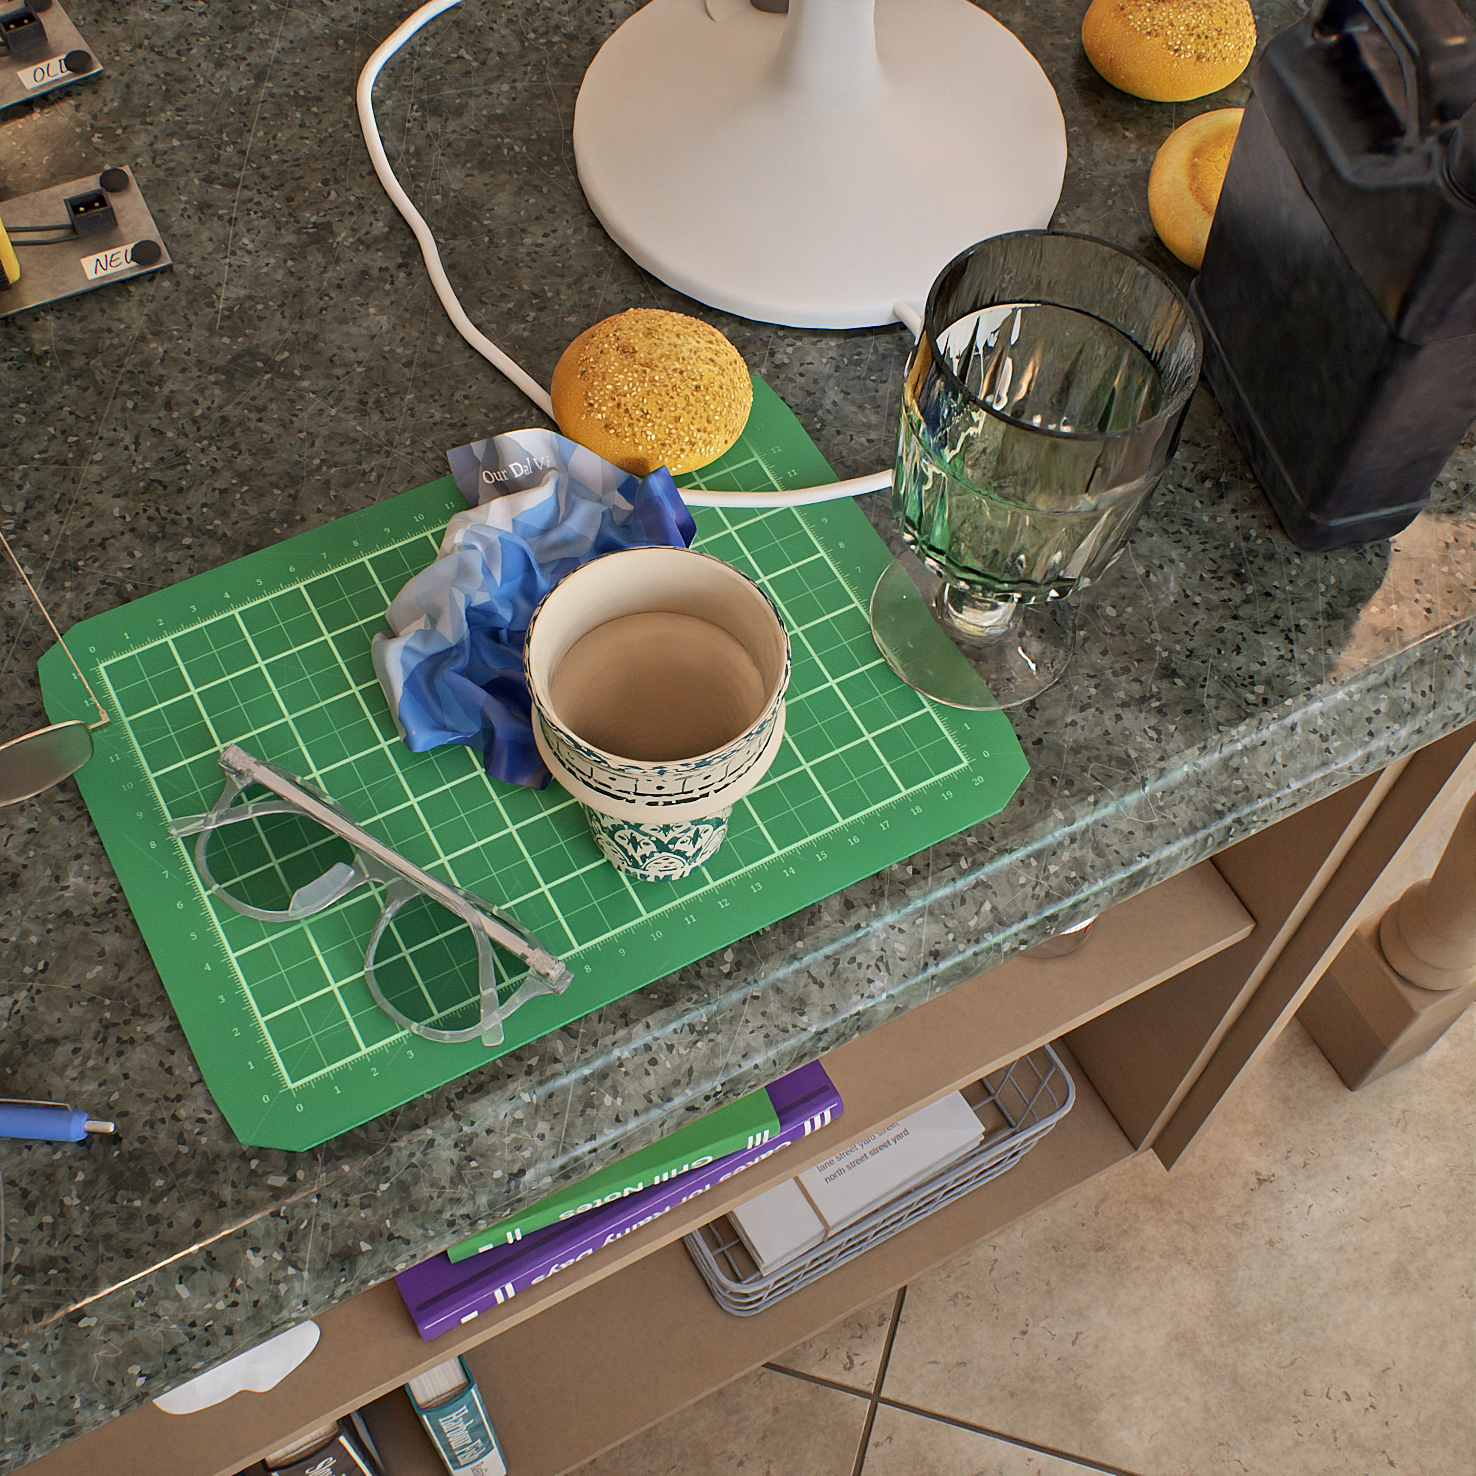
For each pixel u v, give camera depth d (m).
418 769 0.685
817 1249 1.272
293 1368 0.974
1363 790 0.972
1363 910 1.074
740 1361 1.362
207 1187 0.611
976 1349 1.488
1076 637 0.725
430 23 0.879
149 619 0.712
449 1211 0.626
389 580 0.725
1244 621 0.731
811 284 0.785
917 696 0.707
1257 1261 1.529
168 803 0.675
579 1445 1.331
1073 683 0.715
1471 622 0.738
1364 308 0.646
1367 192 0.634
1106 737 0.704
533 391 0.768
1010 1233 1.533
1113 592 0.736
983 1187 1.430
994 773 0.692
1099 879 0.693
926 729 0.700
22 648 0.707
